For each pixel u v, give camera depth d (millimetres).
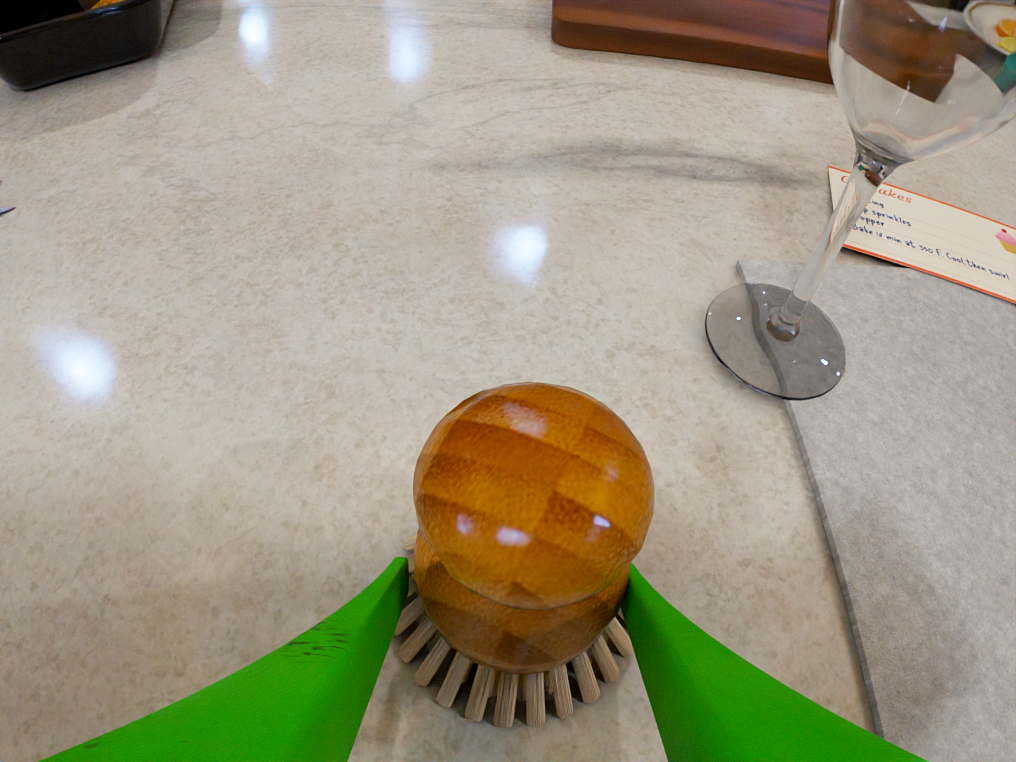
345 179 282
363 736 150
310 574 175
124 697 149
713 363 227
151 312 231
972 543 182
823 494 192
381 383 215
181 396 208
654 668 110
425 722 153
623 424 114
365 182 281
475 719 152
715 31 367
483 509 99
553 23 369
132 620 162
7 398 204
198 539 178
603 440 107
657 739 152
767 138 323
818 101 356
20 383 208
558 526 98
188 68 352
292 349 222
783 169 306
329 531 183
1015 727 147
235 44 371
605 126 318
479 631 127
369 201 273
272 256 251
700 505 193
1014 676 156
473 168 290
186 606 166
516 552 96
